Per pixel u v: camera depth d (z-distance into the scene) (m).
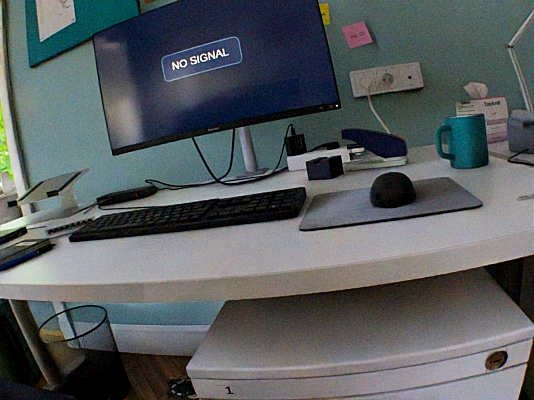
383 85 0.994
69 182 1.028
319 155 0.962
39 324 1.819
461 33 0.939
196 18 0.793
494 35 0.912
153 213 0.617
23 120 1.330
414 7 0.954
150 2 1.109
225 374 0.376
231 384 0.378
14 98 1.320
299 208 0.502
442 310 0.389
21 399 0.468
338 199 0.529
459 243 0.281
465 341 0.317
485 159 0.551
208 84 0.823
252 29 0.775
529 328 0.295
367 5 0.985
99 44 0.856
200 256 0.400
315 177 0.758
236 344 0.424
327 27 1.027
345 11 1.004
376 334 0.382
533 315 0.705
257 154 1.157
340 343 0.383
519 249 0.263
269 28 0.767
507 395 0.314
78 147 1.292
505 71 0.930
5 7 1.243
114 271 0.395
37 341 1.110
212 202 0.604
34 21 1.195
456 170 0.575
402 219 0.383
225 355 0.403
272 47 0.776
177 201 0.846
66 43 1.185
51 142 1.317
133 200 1.039
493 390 0.316
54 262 0.478
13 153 1.356
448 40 0.954
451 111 1.001
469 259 0.275
